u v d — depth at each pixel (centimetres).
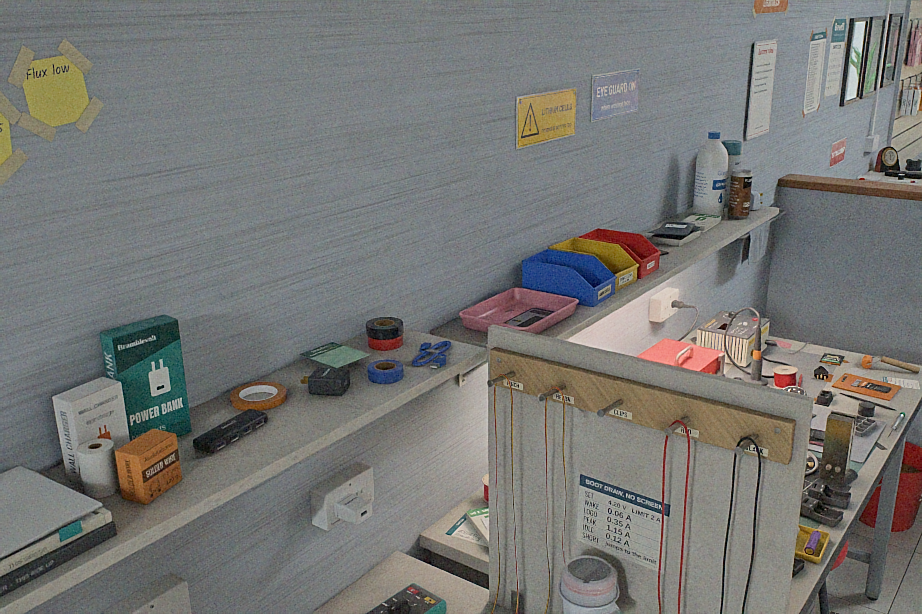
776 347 272.4
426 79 156.5
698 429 123.0
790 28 312.9
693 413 122.8
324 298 145.5
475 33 165.6
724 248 298.6
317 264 142.8
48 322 107.2
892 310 323.1
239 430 117.0
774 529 122.1
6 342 103.5
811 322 341.7
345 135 142.6
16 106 99.5
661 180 246.5
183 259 121.5
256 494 141.0
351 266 149.4
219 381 130.6
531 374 137.5
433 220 165.5
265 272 134.1
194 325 125.1
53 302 107.3
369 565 168.8
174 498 103.6
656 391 125.3
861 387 242.4
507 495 149.5
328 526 151.2
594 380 130.9
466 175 171.4
